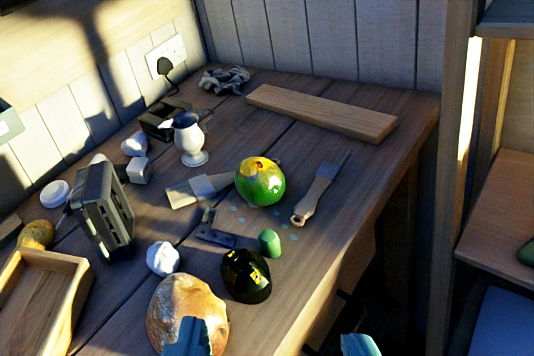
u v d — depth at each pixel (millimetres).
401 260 801
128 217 598
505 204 511
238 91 848
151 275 506
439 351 599
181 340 141
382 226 796
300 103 702
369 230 527
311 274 431
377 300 903
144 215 612
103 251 523
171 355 132
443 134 416
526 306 630
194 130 649
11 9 593
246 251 461
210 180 612
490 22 336
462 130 400
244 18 884
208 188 596
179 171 679
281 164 604
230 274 433
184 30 987
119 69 876
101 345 445
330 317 489
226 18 932
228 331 398
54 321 443
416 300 915
